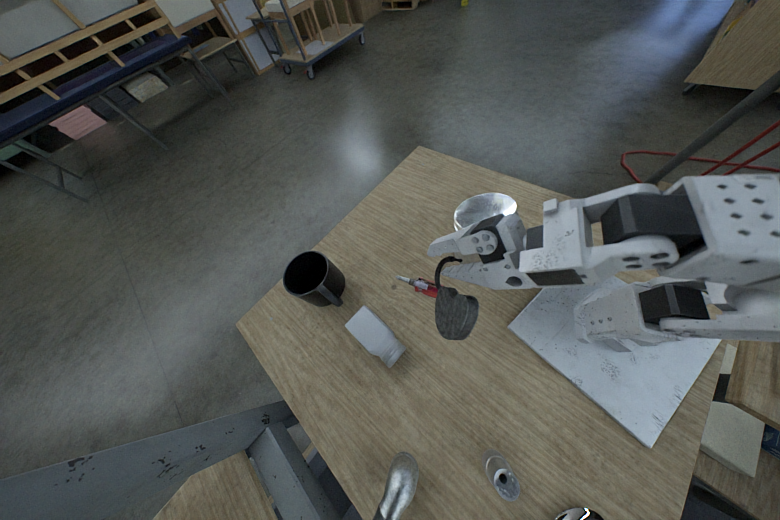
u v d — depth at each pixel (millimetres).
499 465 221
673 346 264
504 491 215
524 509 230
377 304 369
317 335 363
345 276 407
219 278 1513
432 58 2542
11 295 1888
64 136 3875
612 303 226
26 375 1432
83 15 1990
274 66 3492
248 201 1877
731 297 157
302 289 389
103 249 1950
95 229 2141
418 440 273
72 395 1293
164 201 2143
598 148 1435
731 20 1486
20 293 1876
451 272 233
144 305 1527
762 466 555
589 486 229
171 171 2421
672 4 2133
